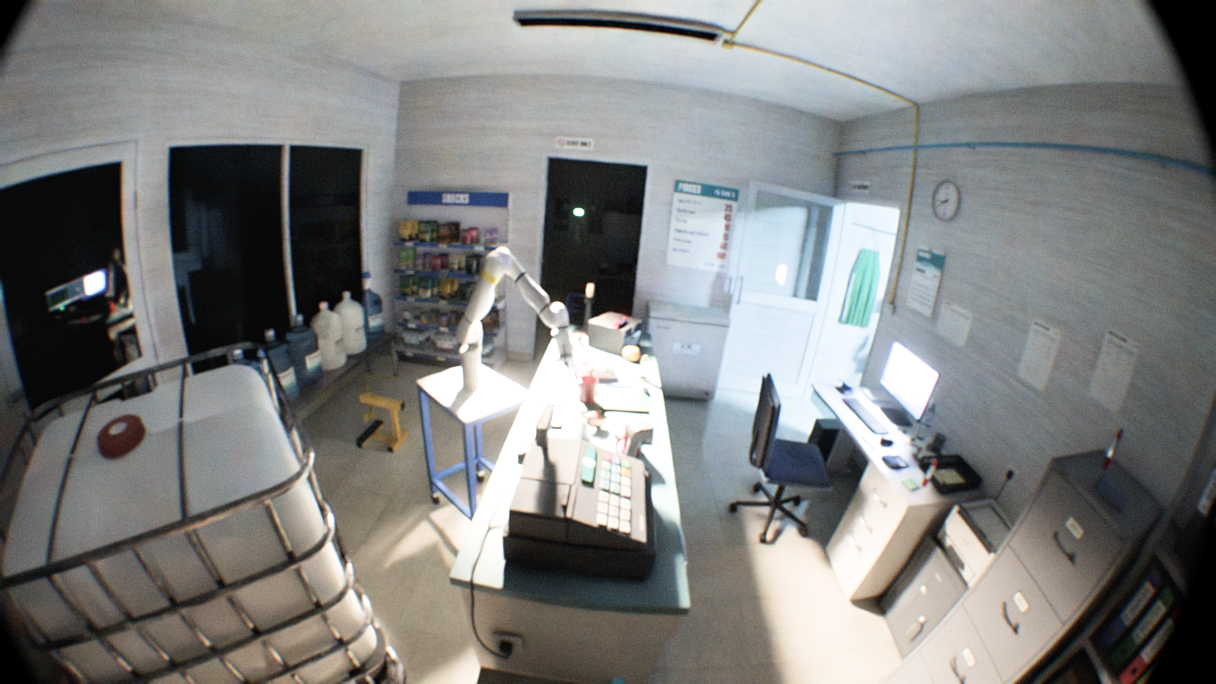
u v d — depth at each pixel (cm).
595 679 103.3
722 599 175.5
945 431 179.2
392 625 142.8
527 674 105.6
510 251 395.4
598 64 296.1
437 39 233.2
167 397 88.8
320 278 296.1
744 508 242.7
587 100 341.3
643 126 345.7
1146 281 43.3
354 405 311.4
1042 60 67.9
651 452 147.4
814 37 165.8
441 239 363.0
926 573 129.4
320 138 252.1
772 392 206.3
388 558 179.4
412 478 242.6
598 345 236.2
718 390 405.2
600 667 99.7
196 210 156.0
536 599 86.8
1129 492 37.2
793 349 382.4
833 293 360.3
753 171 349.4
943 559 121.2
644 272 391.7
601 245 692.0
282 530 70.5
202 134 141.1
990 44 86.6
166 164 122.6
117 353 107.1
